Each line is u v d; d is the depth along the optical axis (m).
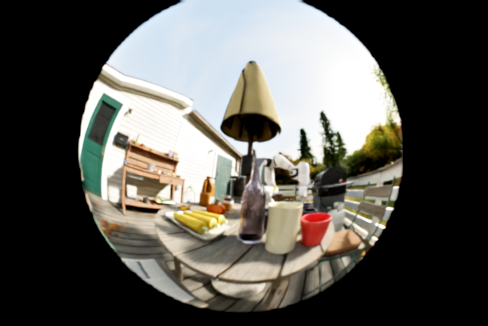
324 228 0.174
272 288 0.104
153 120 1.827
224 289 0.216
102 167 0.583
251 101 0.576
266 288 0.238
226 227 0.378
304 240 0.199
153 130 1.851
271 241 0.206
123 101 0.979
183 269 0.366
